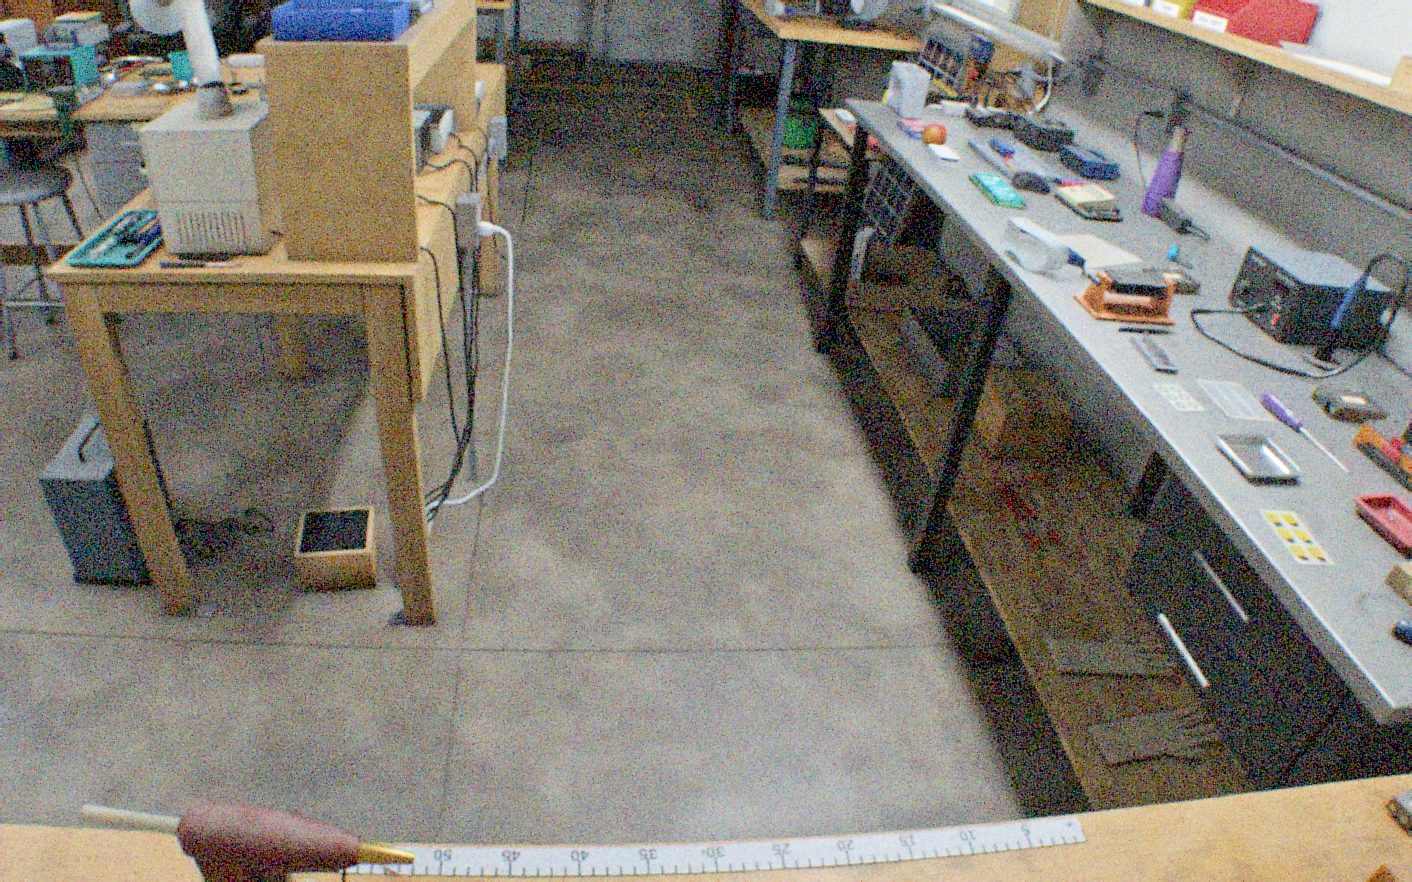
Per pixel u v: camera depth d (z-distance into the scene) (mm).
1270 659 1024
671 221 4186
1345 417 1289
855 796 1700
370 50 1322
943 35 3708
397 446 1696
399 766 1657
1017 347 3086
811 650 2020
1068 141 2472
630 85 6546
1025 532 2158
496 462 2332
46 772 1524
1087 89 2564
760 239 4094
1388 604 927
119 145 2333
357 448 2497
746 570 2228
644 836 1590
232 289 1477
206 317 3063
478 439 2589
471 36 2105
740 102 6191
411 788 1620
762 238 4107
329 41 1318
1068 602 1955
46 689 1680
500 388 2830
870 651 2032
